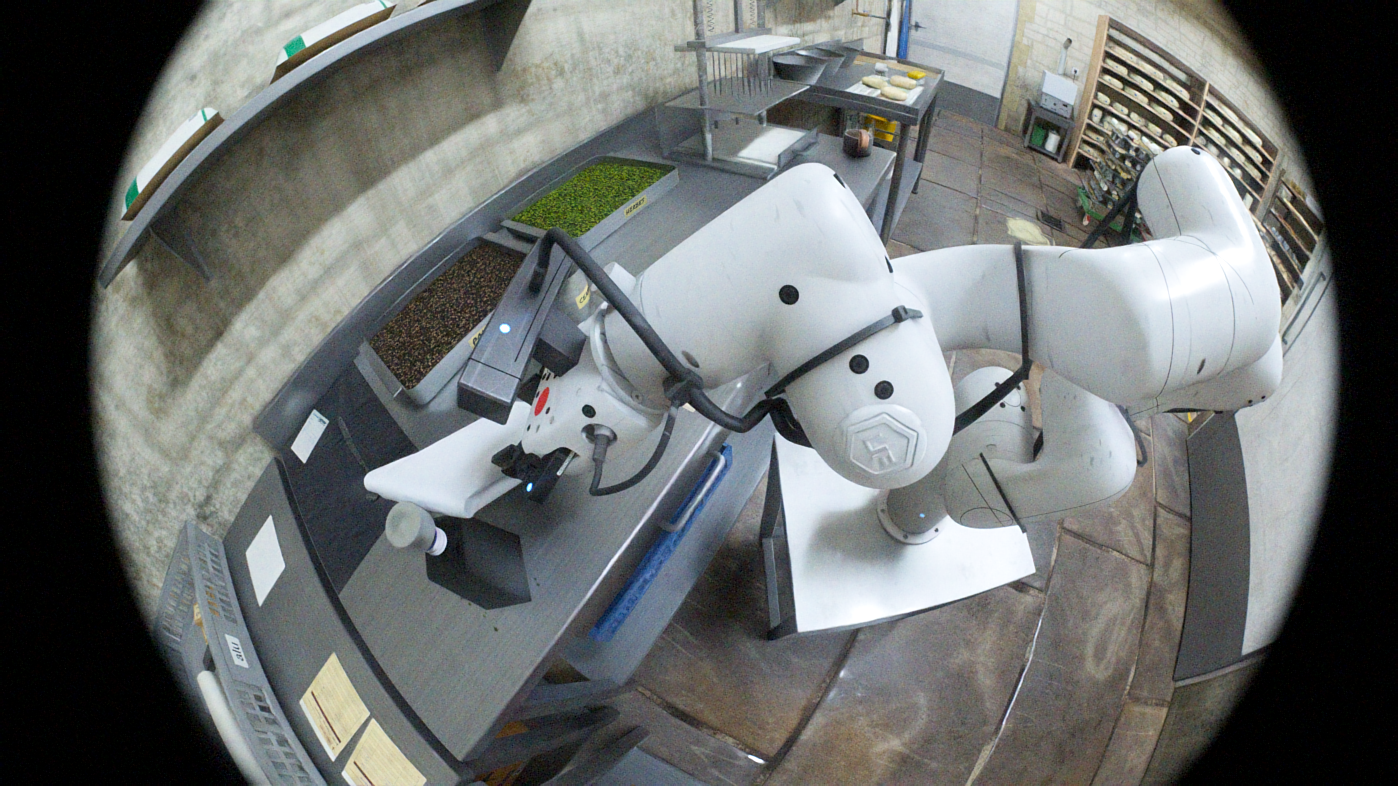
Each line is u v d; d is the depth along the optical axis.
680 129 0.979
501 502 0.444
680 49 0.764
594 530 0.423
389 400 0.550
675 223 0.783
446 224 0.729
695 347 0.187
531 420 0.257
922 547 0.550
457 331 0.609
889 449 0.164
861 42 2.358
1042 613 0.934
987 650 0.905
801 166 0.162
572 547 0.411
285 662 0.249
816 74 1.382
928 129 2.150
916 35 3.473
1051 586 0.983
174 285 0.221
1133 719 0.502
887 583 0.523
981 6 2.728
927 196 2.525
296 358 0.510
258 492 0.425
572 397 0.226
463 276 0.708
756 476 1.148
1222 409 0.154
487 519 0.430
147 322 0.172
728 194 0.846
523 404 0.489
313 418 0.530
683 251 0.187
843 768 0.748
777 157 0.907
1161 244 0.119
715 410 0.198
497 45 0.589
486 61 0.615
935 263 0.230
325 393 0.568
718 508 1.095
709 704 0.920
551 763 0.642
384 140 0.522
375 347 0.608
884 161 0.952
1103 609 0.860
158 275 0.180
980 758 0.669
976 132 3.567
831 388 0.168
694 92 0.917
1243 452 0.660
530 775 0.610
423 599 0.360
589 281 0.687
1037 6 2.329
